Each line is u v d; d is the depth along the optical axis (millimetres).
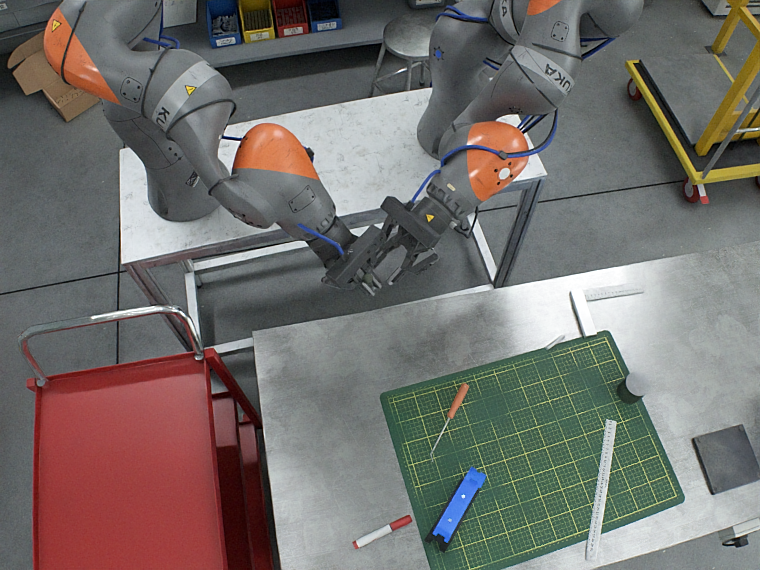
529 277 2476
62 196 2698
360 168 1690
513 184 1686
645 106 2955
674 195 2682
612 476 1292
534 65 1041
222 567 1222
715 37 3248
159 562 1246
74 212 2653
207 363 1471
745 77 2131
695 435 1335
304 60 3110
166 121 934
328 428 1355
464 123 1163
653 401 1377
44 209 2664
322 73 3059
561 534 1235
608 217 2621
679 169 2757
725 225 2603
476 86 1492
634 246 2548
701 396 1380
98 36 882
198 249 1582
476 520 1253
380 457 1323
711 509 1251
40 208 2667
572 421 1355
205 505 1309
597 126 2882
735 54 3180
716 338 1452
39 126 2923
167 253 1562
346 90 2997
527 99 1073
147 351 2325
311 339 1460
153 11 950
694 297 1509
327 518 1260
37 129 2913
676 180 2724
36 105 3000
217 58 2842
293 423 1361
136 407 1417
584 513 1255
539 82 1044
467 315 1489
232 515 1594
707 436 1321
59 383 1445
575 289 1522
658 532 1233
